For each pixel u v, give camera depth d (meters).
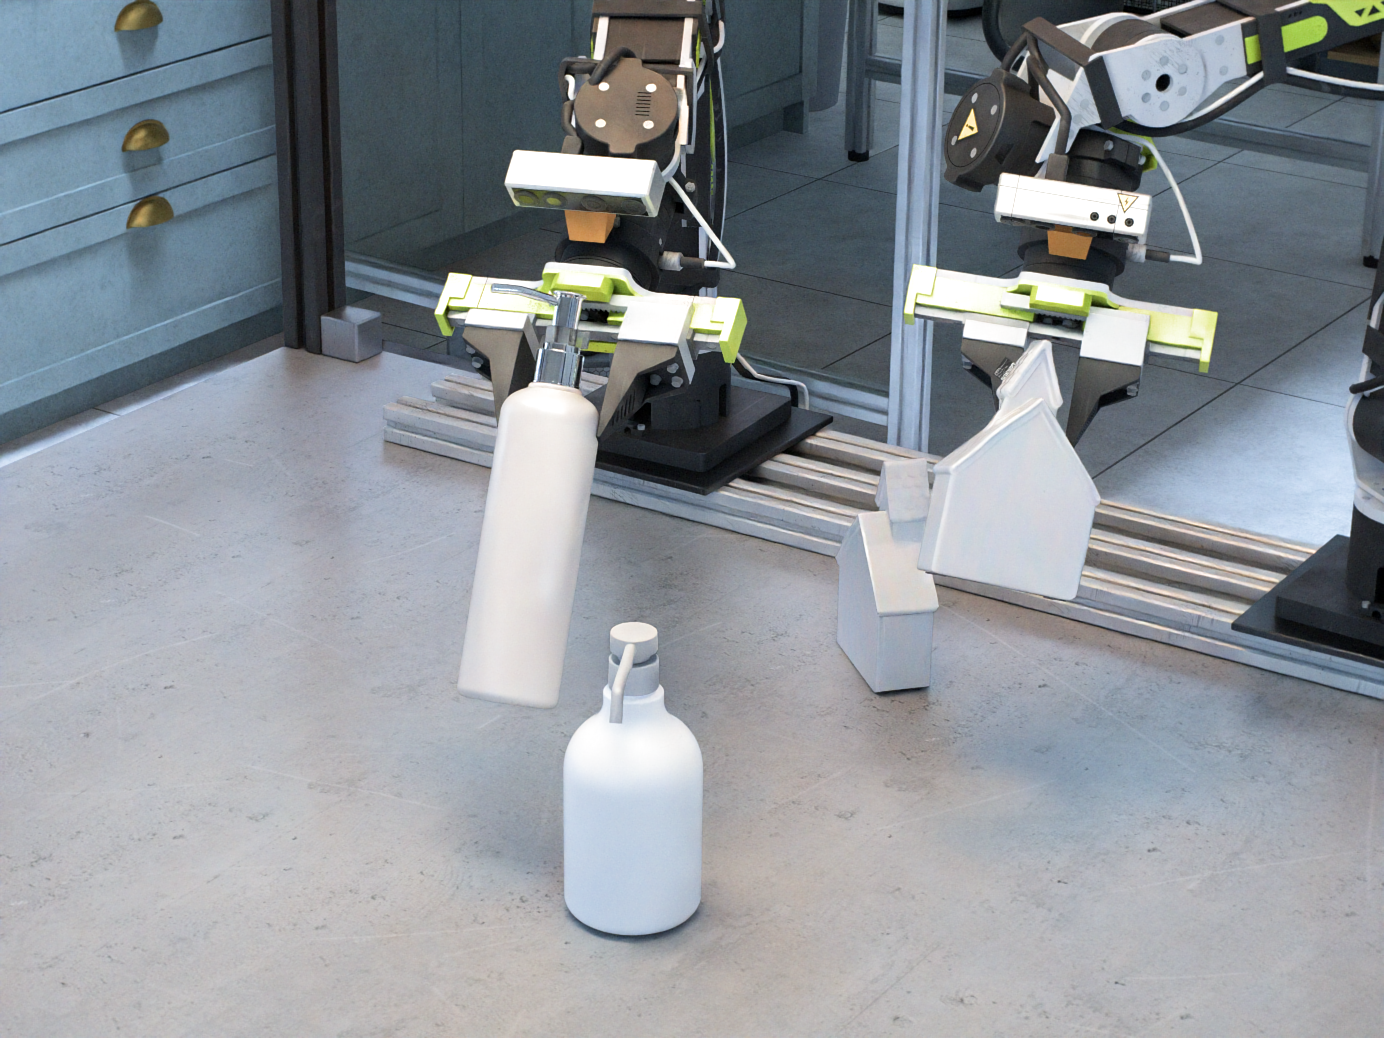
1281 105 6.817
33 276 4.741
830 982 1.728
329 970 1.734
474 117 5.559
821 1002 1.708
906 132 4.296
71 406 4.964
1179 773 1.966
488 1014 1.693
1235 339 5.379
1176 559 2.212
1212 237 5.921
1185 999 1.716
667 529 2.323
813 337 5.364
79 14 4.684
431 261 5.665
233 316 5.137
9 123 4.615
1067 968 1.745
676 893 1.764
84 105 4.737
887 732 2.015
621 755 1.731
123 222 4.867
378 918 1.787
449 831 1.884
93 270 4.847
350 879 1.829
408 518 2.337
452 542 2.296
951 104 6.793
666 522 2.335
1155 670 2.106
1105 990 1.723
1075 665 2.112
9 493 2.373
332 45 2.591
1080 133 1.881
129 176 4.855
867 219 6.002
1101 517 2.289
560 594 1.793
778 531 2.296
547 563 1.786
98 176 4.808
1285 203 6.133
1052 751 1.992
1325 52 6.920
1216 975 1.739
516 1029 1.679
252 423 2.517
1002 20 7.307
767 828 1.893
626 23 1.992
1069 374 5.206
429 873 1.836
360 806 1.913
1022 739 2.008
